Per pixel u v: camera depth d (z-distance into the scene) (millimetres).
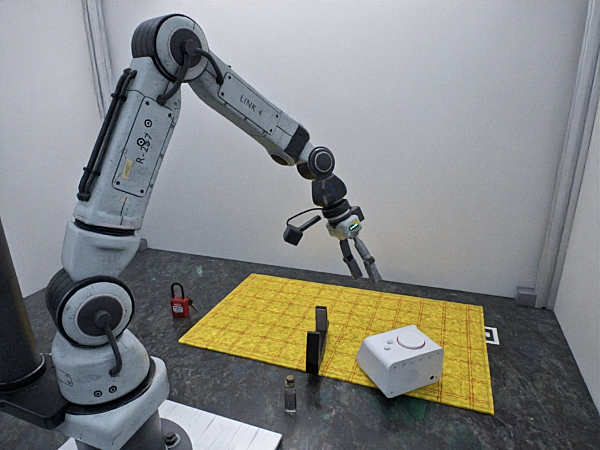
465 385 708
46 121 1094
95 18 1161
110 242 402
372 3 913
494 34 846
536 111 863
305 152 583
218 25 1065
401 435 614
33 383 452
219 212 1260
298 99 1050
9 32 974
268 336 873
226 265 1258
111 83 1243
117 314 414
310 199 1130
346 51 968
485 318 923
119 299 413
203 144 1201
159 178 1305
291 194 1147
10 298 423
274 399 696
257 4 1009
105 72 1217
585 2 771
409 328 744
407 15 895
